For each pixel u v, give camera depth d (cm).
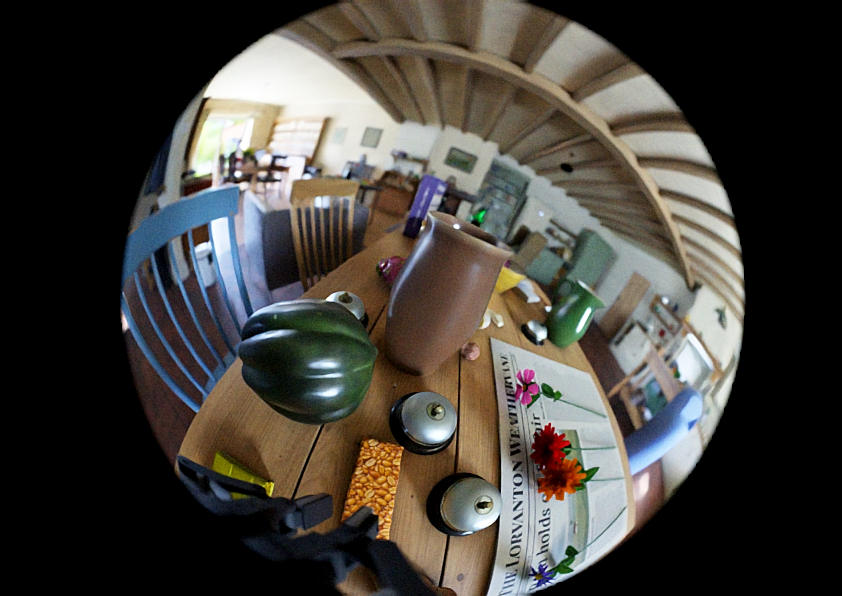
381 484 11.4
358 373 13.8
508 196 401.2
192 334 48.8
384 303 36.1
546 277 454.4
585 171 209.7
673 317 171.5
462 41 52.7
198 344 49.2
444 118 282.6
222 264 100.4
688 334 112.0
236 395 11.5
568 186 331.2
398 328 20.4
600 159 145.1
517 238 297.2
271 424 11.9
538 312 64.6
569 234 427.5
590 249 390.2
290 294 118.9
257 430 10.4
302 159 359.5
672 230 99.2
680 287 159.2
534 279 469.5
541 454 16.3
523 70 66.8
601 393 36.5
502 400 26.2
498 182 402.0
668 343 170.8
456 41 54.1
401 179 408.5
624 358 253.9
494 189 402.5
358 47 56.4
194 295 63.9
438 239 16.3
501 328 45.0
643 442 53.9
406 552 5.7
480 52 62.2
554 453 14.6
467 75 107.0
